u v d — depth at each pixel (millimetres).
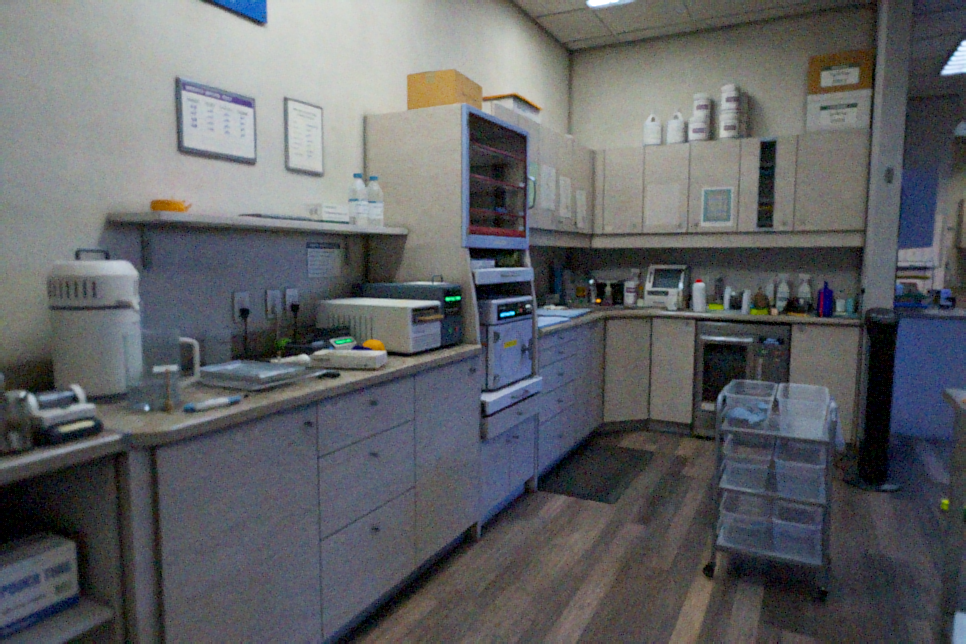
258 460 1682
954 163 9454
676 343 4521
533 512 3188
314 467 1877
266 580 1728
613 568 2616
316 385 1892
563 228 4452
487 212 2941
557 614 2277
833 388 4078
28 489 1548
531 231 4000
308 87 2636
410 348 2424
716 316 4358
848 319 3997
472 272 2811
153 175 2039
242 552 1649
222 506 1585
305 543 1858
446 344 2663
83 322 1616
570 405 3902
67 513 1474
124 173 1953
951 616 1922
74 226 1829
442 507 2562
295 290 2612
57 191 1783
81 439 1327
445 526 2591
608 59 5196
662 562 2668
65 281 1600
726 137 4546
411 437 2335
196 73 2162
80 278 1603
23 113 1698
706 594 2416
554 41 5018
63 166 1794
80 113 1829
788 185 4356
